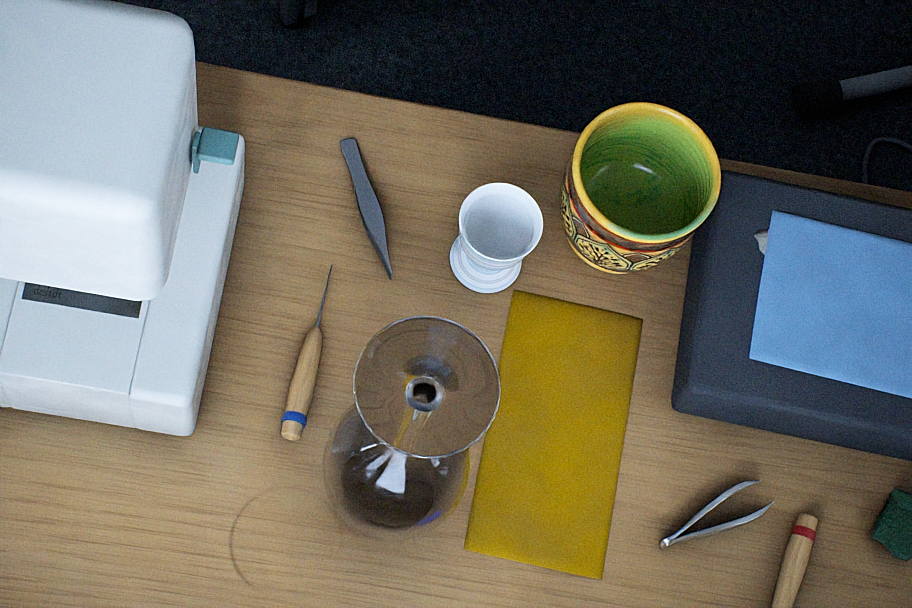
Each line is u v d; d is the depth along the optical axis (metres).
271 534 0.975
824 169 1.941
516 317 1.037
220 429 0.992
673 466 1.020
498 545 0.988
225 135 0.841
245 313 1.018
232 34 1.903
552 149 1.081
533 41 1.950
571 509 1.001
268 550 0.972
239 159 0.970
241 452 0.989
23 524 0.960
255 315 1.018
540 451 1.010
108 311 0.926
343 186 1.054
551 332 1.037
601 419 1.022
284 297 1.025
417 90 1.910
